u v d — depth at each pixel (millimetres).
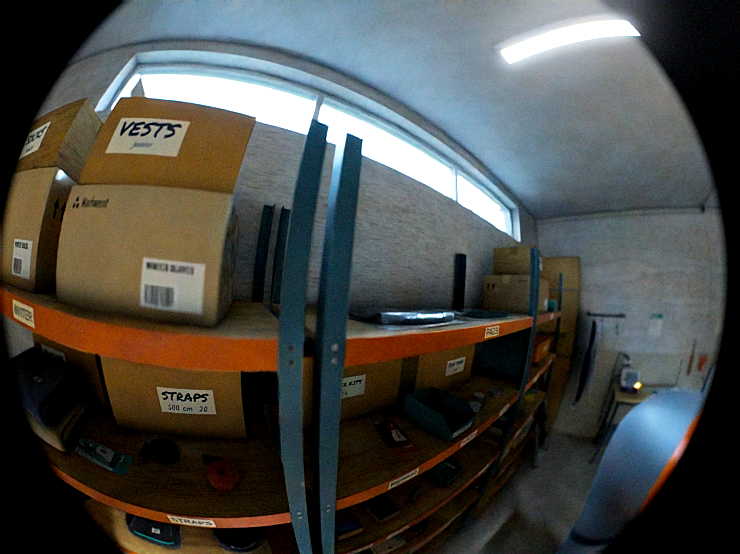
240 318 382
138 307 210
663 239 790
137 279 210
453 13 408
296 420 283
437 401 762
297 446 280
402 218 1075
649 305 982
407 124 1165
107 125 138
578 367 1727
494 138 1227
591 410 1383
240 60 618
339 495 327
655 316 879
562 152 1069
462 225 1367
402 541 512
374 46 683
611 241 1504
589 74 348
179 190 241
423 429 621
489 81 755
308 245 300
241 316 404
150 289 222
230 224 323
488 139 1258
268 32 544
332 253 319
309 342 768
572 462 1036
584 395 1543
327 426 309
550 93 640
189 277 254
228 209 282
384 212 1016
